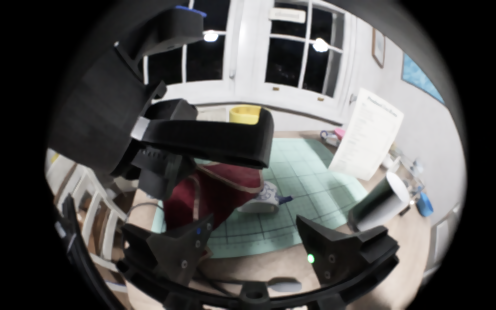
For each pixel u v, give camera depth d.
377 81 0.602
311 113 0.715
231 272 0.103
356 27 0.291
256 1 0.353
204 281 0.086
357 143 0.216
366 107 0.169
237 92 0.785
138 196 0.156
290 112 0.814
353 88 0.576
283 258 0.122
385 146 0.187
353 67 0.488
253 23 0.479
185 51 0.519
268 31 0.526
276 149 0.330
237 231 0.148
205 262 0.107
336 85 0.636
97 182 0.224
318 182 0.240
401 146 0.581
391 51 0.330
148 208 0.146
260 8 0.399
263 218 0.169
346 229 0.151
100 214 0.230
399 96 0.484
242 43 0.573
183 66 0.576
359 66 0.471
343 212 0.178
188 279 0.051
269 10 0.410
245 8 0.392
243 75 0.718
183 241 0.060
